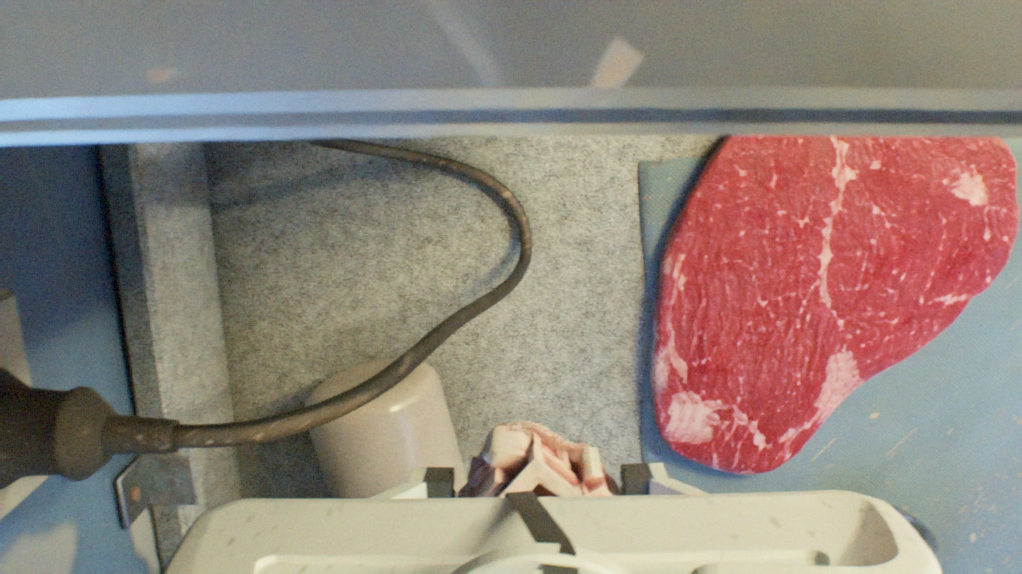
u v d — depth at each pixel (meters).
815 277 0.471
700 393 0.494
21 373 0.267
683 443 0.505
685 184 0.477
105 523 0.410
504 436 0.286
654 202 0.481
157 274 0.424
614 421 0.522
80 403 0.233
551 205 0.486
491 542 0.219
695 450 0.505
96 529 0.401
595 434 0.525
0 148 0.327
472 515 0.235
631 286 0.497
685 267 0.474
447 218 0.491
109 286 0.417
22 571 0.338
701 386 0.493
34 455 0.228
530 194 0.484
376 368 0.494
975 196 0.452
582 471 0.282
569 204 0.485
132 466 0.431
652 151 0.474
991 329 0.492
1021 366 0.497
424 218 0.492
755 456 0.504
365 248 0.499
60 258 0.372
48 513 0.360
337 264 0.502
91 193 0.399
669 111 0.050
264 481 0.547
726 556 0.210
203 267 0.484
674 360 0.490
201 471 0.479
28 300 0.348
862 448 0.518
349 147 0.442
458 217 0.490
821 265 0.469
